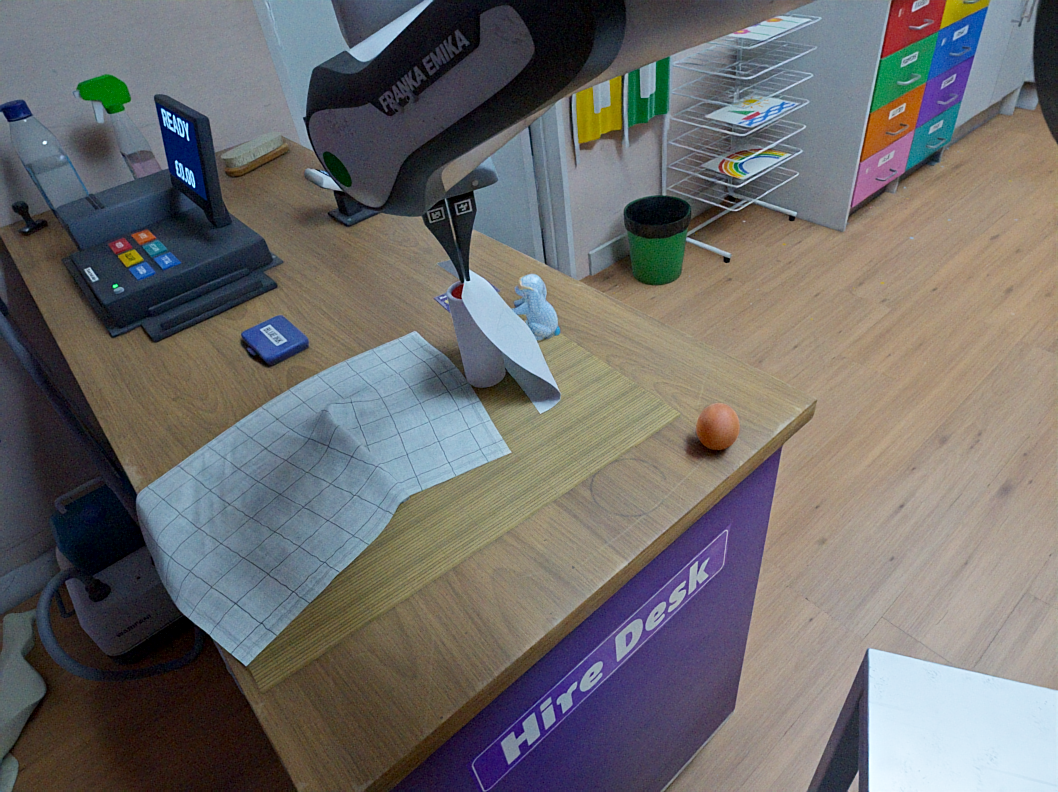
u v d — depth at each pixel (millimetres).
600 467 716
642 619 765
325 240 1195
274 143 1521
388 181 384
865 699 583
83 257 1127
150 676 1528
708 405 775
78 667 1399
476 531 667
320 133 384
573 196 2482
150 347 990
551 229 2592
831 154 2652
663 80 2405
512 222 2727
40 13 1302
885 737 551
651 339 880
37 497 1705
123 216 1175
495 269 1057
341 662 580
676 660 915
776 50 2455
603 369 837
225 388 895
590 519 669
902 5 2288
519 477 716
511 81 282
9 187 1391
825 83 2528
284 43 4293
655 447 734
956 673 583
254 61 1590
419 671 567
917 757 537
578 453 733
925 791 518
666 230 2439
